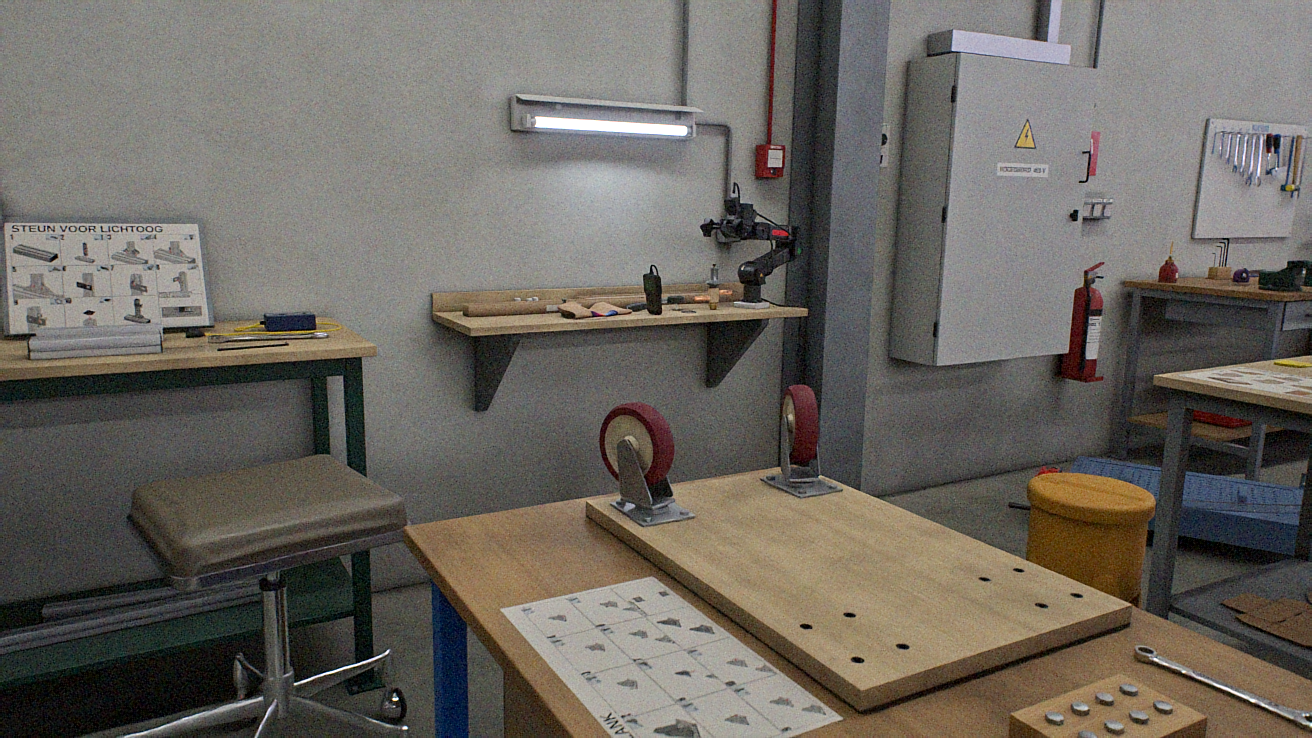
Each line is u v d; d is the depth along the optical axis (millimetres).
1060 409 4538
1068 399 4555
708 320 2970
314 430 2734
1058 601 1051
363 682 2405
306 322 2461
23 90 2311
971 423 4238
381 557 2959
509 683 1866
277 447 2745
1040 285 3899
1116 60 4303
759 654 963
